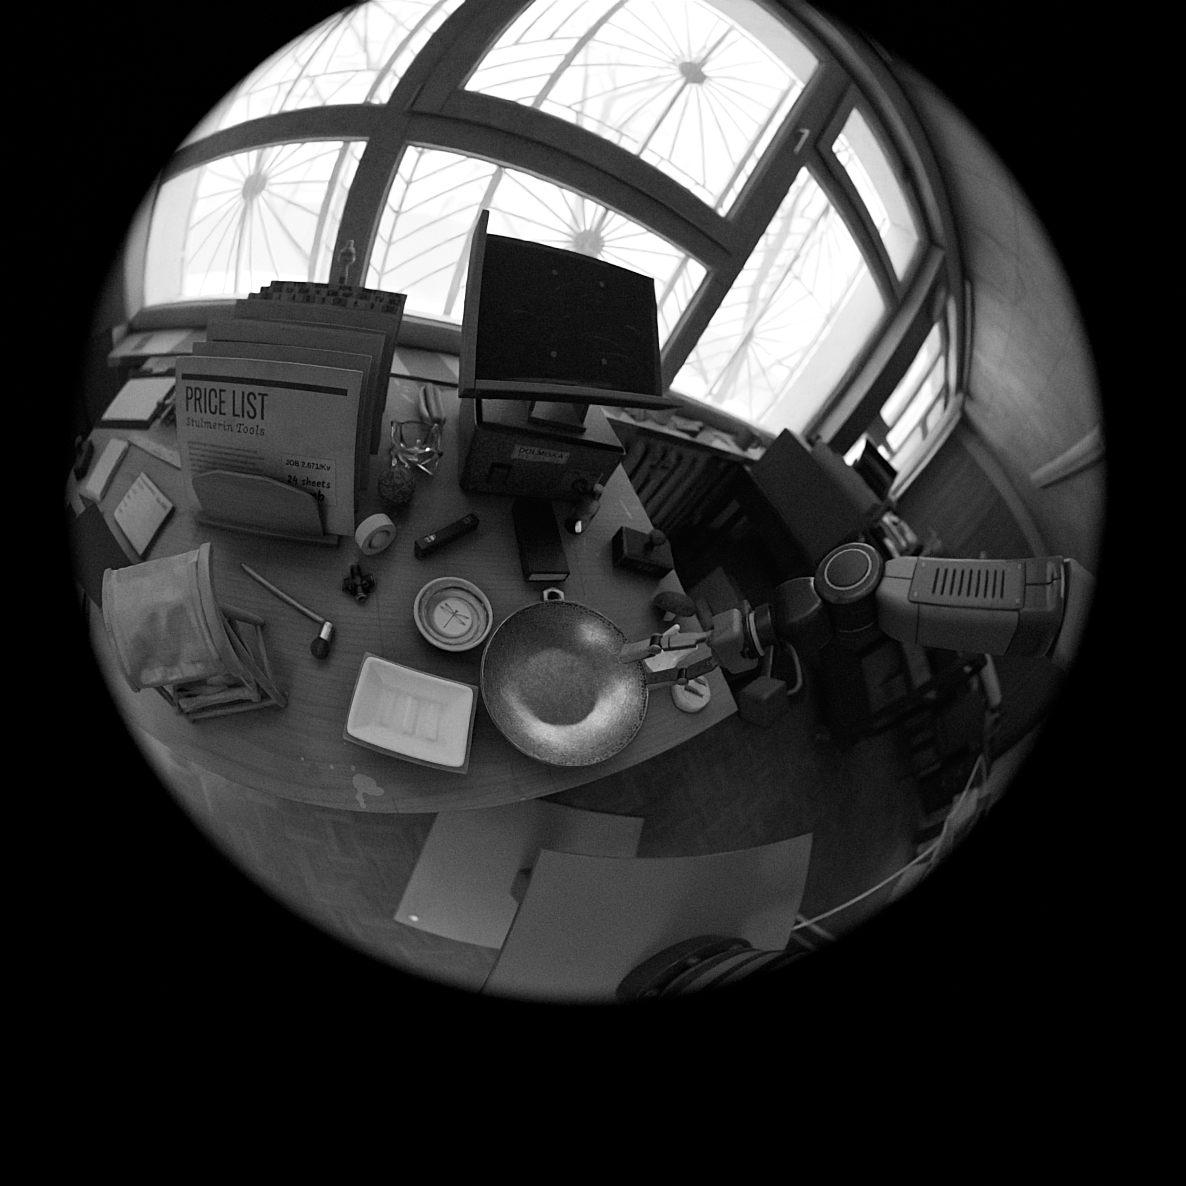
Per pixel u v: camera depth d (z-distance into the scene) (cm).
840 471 95.0
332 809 34.0
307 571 29.2
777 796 80.7
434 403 58.4
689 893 15.2
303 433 27.2
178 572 9.2
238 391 20.9
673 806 73.4
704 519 149.6
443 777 21.2
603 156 52.9
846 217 71.9
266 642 20.4
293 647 22.3
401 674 24.4
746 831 65.6
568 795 69.1
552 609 39.6
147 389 18.8
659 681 27.5
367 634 28.7
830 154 49.8
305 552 30.5
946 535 284.3
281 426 25.5
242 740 10.7
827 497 97.5
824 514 97.8
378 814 41.0
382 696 23.3
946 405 252.7
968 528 246.8
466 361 35.5
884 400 151.8
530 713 30.7
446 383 72.3
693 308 94.8
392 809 15.8
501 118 40.0
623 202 64.9
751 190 64.0
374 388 35.4
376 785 17.0
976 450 239.9
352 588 30.1
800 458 109.0
